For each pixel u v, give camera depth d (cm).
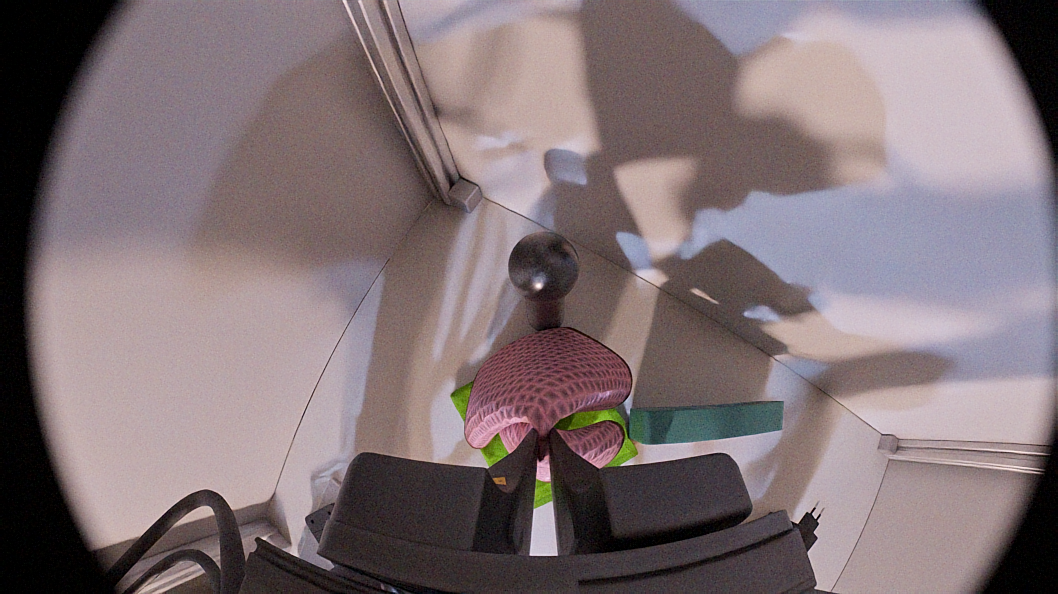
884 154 7.6
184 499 5.1
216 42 6.3
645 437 24.7
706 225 21.4
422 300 34.2
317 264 24.8
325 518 24.6
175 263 10.2
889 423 24.1
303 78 13.5
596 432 19.4
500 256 35.6
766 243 18.8
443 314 33.8
